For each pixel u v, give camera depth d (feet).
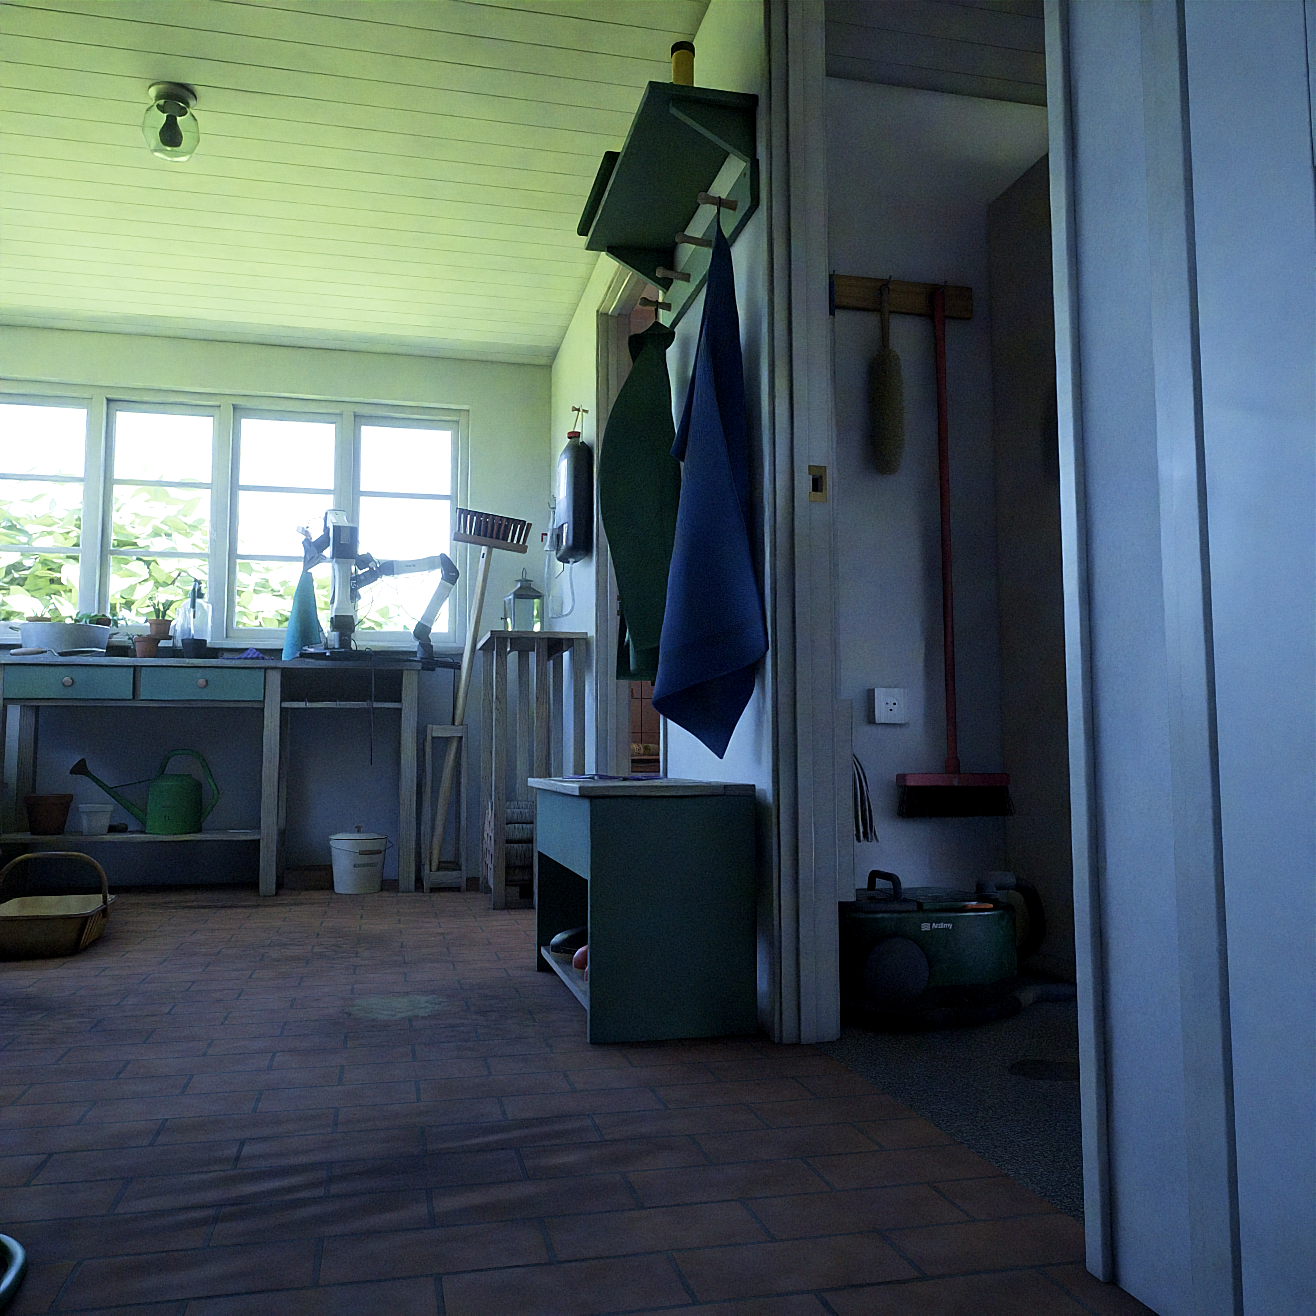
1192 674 2.784
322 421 16.118
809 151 7.132
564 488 12.979
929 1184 4.438
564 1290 3.562
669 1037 6.703
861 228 9.434
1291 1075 2.315
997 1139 4.957
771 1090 5.686
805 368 6.959
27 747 14.317
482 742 14.093
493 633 12.572
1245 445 2.473
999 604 9.410
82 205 11.695
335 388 15.826
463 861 13.988
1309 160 2.315
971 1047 6.519
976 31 8.898
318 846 15.253
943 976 7.694
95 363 15.155
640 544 8.742
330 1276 3.659
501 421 16.307
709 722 7.266
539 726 12.629
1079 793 3.775
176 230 12.254
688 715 7.374
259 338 15.426
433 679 15.780
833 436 8.981
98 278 13.483
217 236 12.396
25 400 15.270
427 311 14.495
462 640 16.111
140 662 13.430
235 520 15.735
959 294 9.510
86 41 9.011
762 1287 3.581
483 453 16.209
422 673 15.754
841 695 9.038
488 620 16.020
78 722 14.729
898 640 9.188
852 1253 3.824
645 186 8.417
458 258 12.950
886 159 9.541
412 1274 3.673
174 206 11.719
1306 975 2.283
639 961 6.702
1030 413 9.010
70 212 11.846
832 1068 6.084
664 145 7.851
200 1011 7.456
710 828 6.867
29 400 15.281
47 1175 4.543
